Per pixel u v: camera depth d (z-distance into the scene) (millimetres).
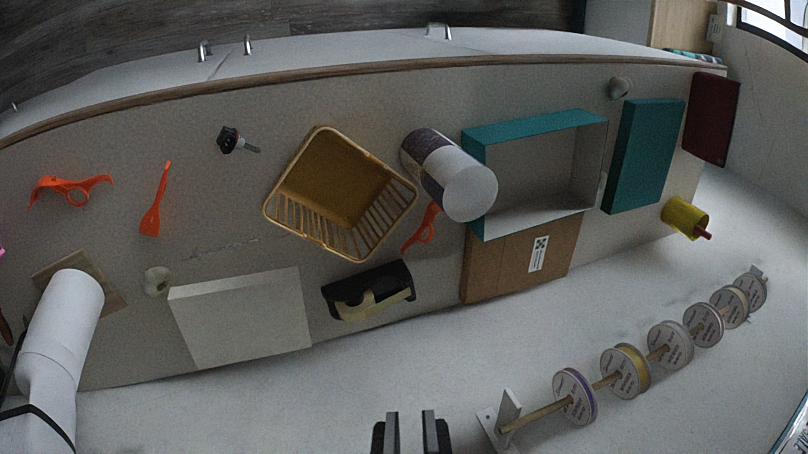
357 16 1260
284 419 564
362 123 526
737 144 1350
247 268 571
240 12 1121
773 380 536
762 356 596
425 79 526
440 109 557
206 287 543
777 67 1043
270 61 606
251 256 563
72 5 875
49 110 463
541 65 579
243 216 528
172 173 463
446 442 179
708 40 1274
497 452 511
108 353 547
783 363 562
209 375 630
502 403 493
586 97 642
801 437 375
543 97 610
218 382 619
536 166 675
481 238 619
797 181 1083
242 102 455
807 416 402
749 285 625
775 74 1067
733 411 510
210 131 457
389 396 604
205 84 430
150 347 573
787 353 580
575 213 666
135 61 936
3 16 734
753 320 679
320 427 554
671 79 698
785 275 799
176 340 585
